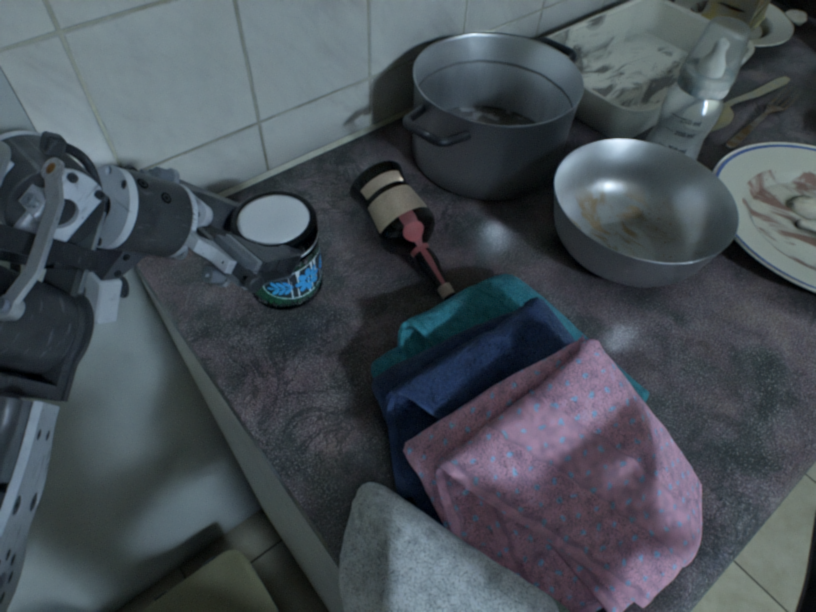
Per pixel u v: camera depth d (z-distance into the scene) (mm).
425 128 633
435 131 619
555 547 392
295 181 673
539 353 451
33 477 310
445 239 623
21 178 311
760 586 1255
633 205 644
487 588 361
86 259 358
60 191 303
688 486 433
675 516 408
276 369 519
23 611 965
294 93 630
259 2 537
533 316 463
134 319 697
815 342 554
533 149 608
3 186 314
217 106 580
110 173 377
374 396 505
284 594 1221
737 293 589
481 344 455
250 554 1267
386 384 474
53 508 835
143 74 512
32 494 313
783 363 539
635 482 400
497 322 486
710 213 590
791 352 546
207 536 1240
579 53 839
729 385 522
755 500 458
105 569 1050
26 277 288
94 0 449
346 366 523
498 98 753
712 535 441
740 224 623
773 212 658
